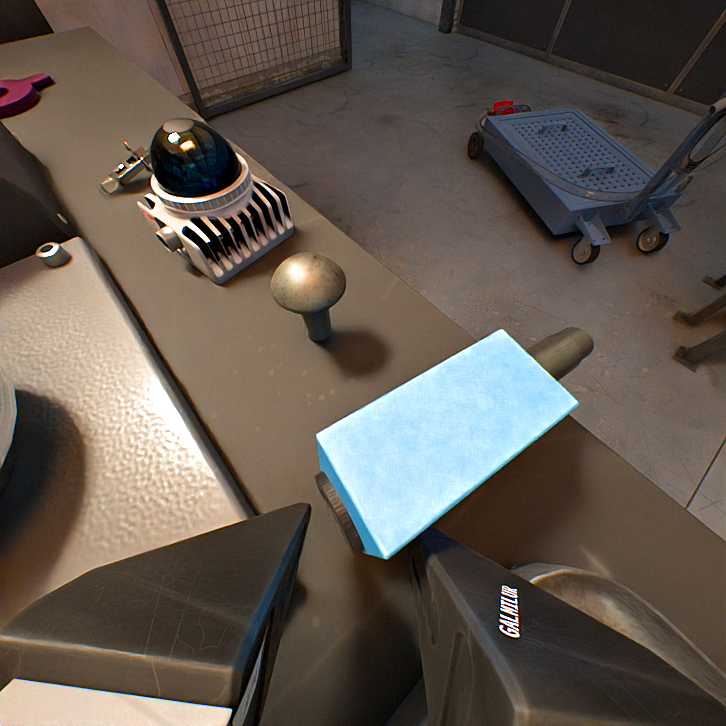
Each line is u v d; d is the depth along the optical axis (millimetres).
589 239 1190
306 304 114
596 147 1419
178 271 177
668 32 1858
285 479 121
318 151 1734
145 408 121
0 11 364
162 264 180
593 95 2086
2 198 154
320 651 96
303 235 192
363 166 1660
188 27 1598
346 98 2063
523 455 126
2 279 155
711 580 105
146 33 1554
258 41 1825
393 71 2283
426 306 165
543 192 1292
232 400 138
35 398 123
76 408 121
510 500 118
